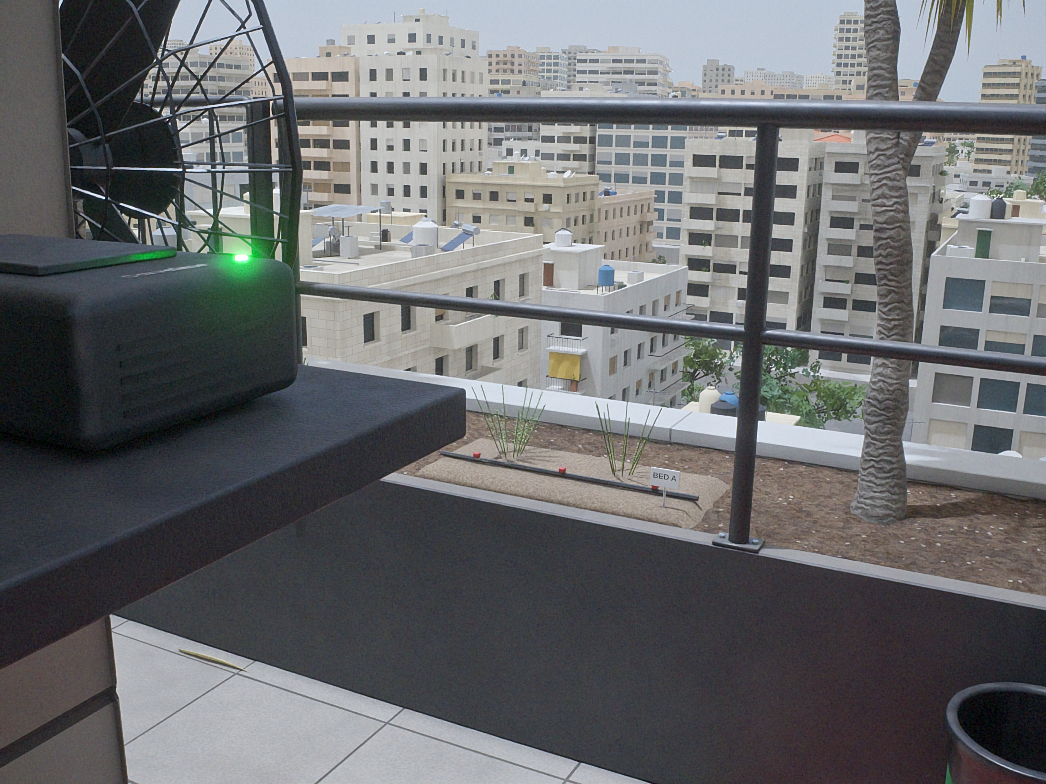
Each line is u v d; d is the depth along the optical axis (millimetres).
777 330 2042
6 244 411
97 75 934
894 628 2038
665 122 2042
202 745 2491
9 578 248
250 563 2820
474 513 2442
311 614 2757
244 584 2849
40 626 256
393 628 2635
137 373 340
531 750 2504
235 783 2349
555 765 2446
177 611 3004
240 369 385
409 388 436
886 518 2450
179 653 2928
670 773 2350
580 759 2457
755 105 1949
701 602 2221
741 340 2074
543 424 3226
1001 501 2602
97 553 270
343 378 451
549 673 2443
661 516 2420
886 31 2279
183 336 356
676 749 2329
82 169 876
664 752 2345
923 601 1999
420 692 2641
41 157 579
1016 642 1933
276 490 334
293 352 412
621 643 2335
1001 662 1954
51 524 282
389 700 2696
